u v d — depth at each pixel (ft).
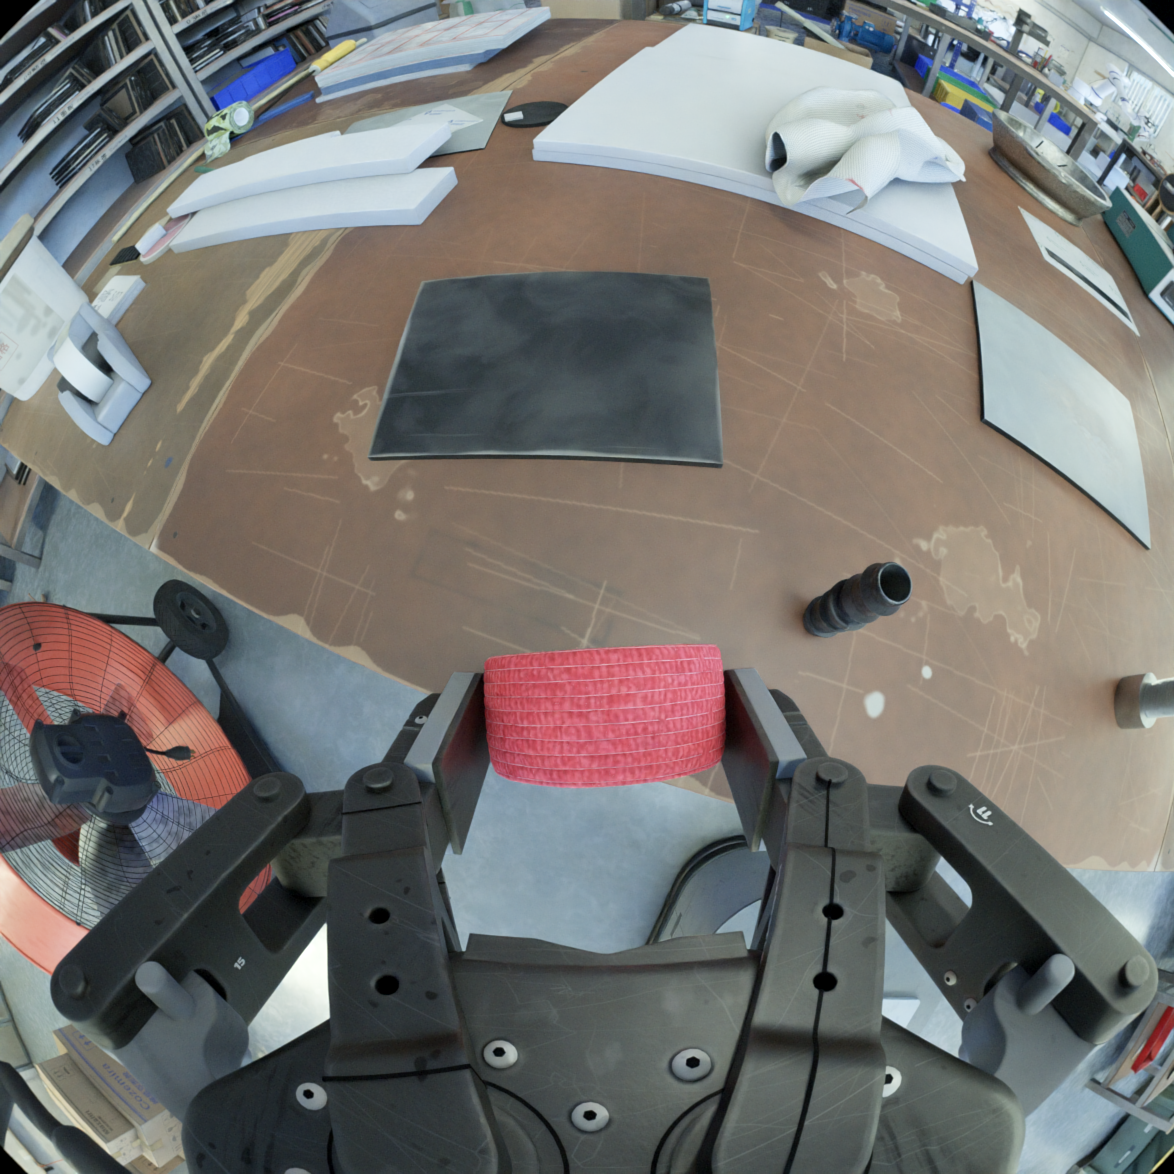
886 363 0.678
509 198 0.805
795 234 0.754
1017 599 0.581
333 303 0.762
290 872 0.208
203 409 0.731
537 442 0.649
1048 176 0.722
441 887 0.238
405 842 0.193
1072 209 0.769
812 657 0.584
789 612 0.598
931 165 0.675
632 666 0.285
